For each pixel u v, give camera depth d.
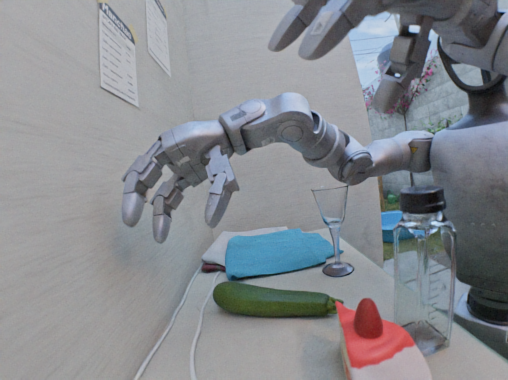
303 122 0.253
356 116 0.781
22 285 0.116
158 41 0.464
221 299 0.306
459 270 0.308
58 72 0.174
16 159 0.128
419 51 0.157
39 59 0.151
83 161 0.205
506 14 0.133
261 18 0.762
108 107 0.261
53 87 0.168
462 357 0.154
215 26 0.760
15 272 0.114
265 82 0.772
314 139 0.270
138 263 0.280
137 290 0.261
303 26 0.150
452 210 0.309
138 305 0.254
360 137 0.784
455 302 1.137
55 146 0.168
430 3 0.107
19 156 0.131
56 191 0.164
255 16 0.762
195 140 0.237
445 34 0.171
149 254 0.317
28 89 0.141
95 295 0.185
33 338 0.112
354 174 0.321
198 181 0.285
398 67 0.175
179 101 0.606
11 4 0.120
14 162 0.126
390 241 2.360
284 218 0.788
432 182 3.181
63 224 0.166
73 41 0.194
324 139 0.278
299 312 0.277
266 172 0.782
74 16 0.193
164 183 0.276
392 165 0.353
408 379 0.126
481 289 0.289
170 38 0.565
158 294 0.314
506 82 0.826
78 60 0.203
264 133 0.264
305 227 0.791
